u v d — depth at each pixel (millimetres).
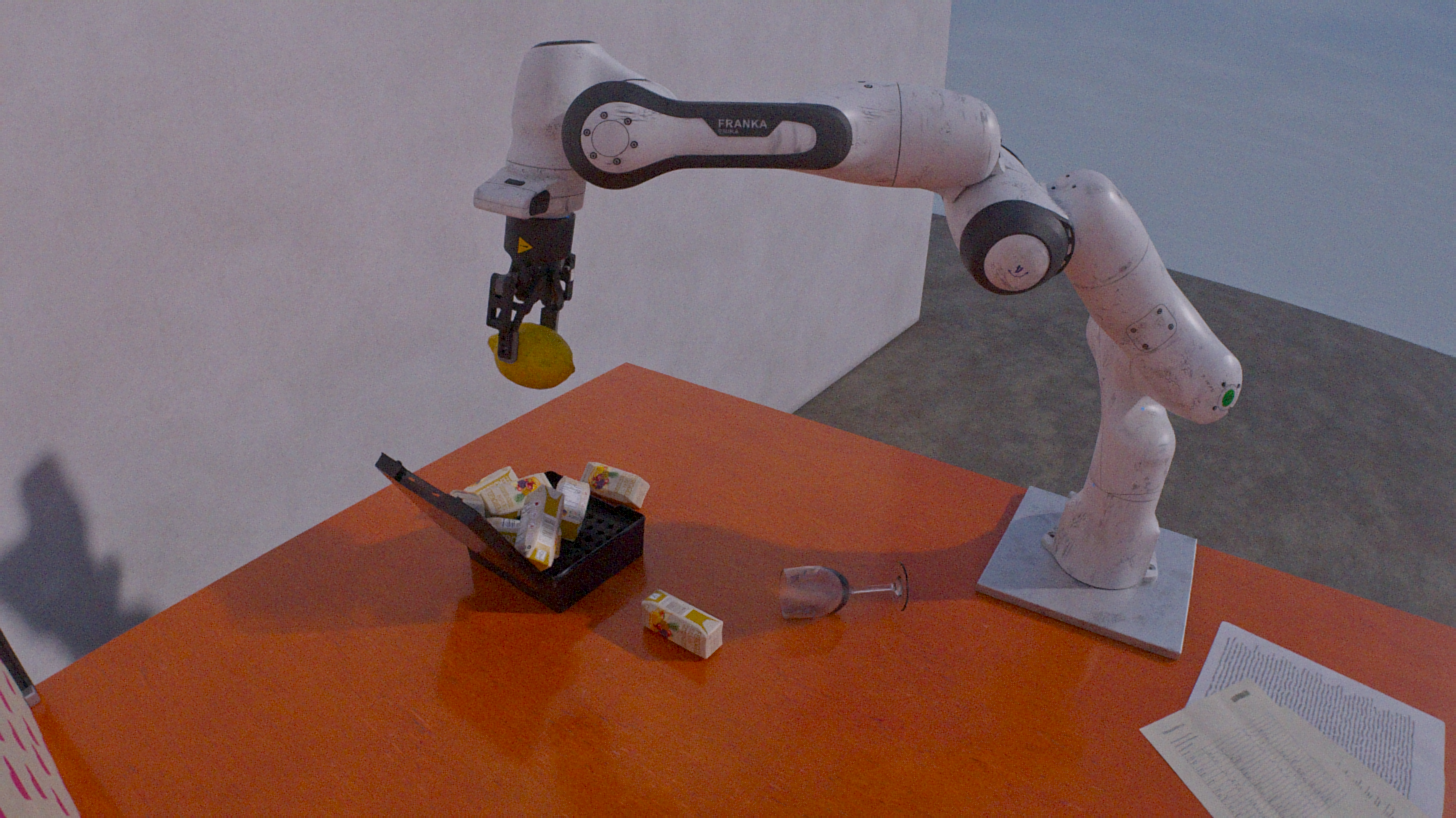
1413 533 2510
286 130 1182
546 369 850
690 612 918
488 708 816
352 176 1334
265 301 1254
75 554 1019
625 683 869
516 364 842
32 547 944
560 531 968
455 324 1673
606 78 726
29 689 683
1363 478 2922
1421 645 871
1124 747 775
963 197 768
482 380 1792
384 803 681
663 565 1070
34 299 875
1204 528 2582
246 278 1207
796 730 815
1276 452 3129
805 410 3324
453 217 1577
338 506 1521
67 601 1014
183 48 963
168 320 1095
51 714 678
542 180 743
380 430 1571
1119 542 989
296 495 1421
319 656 854
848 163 706
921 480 1294
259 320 1254
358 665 850
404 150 1415
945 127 697
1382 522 2592
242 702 767
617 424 1428
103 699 721
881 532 1158
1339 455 3119
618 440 1376
